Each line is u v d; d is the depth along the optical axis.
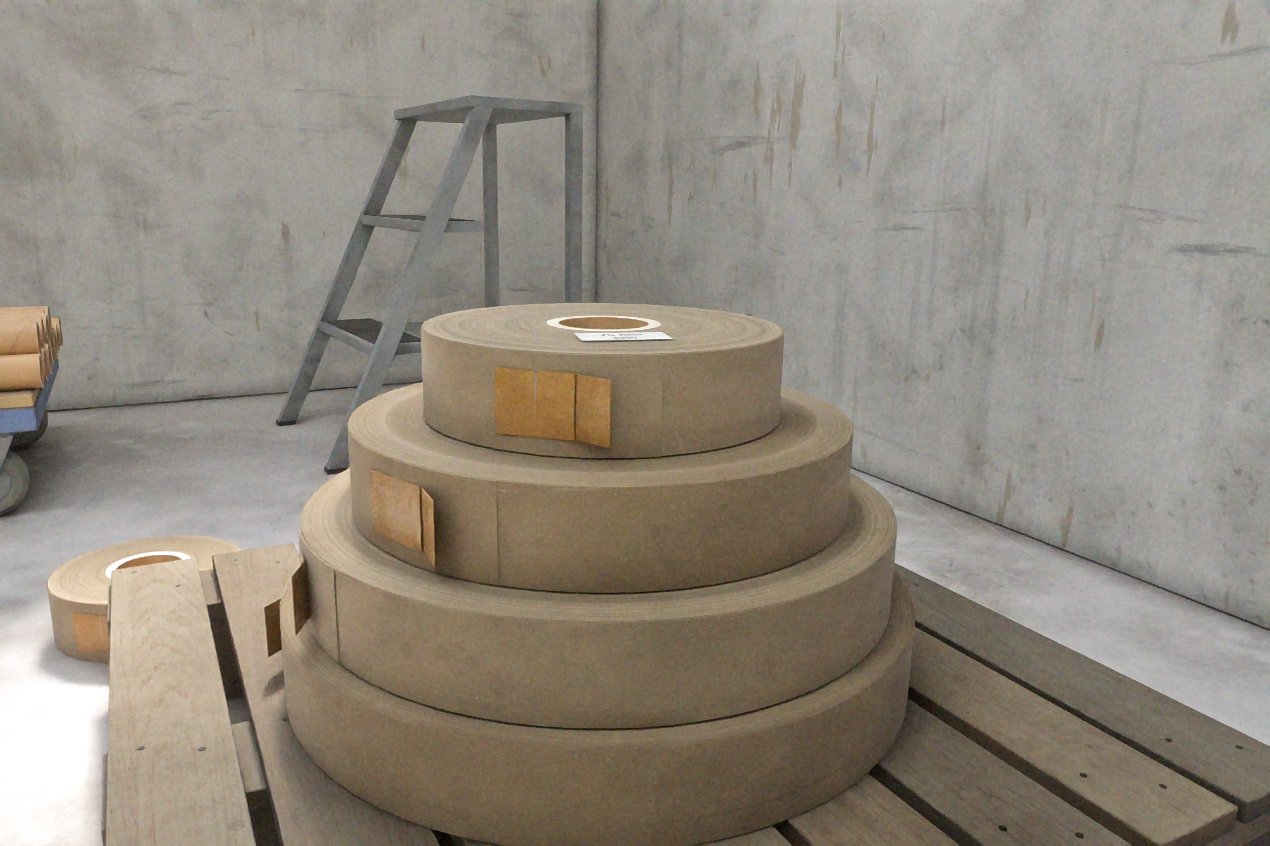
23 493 1.551
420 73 2.496
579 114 1.931
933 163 1.641
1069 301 1.428
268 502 1.642
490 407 0.667
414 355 1.854
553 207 2.754
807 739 0.617
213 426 2.151
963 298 1.610
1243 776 0.682
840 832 0.614
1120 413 1.371
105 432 2.083
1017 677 0.820
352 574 0.638
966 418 1.629
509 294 2.748
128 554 1.209
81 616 1.068
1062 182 1.420
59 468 1.815
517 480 0.604
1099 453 1.408
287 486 1.731
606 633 0.576
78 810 0.828
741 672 0.604
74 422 2.165
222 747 0.695
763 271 2.110
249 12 2.277
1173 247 1.279
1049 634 1.196
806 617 0.622
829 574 0.653
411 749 0.601
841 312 1.891
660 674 0.587
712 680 0.597
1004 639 0.887
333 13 2.365
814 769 0.628
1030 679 0.814
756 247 2.125
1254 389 1.203
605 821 0.584
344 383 2.576
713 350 0.661
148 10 2.179
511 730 0.590
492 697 0.595
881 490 1.771
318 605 0.682
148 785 0.650
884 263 1.770
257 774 0.693
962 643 0.878
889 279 1.763
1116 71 1.327
